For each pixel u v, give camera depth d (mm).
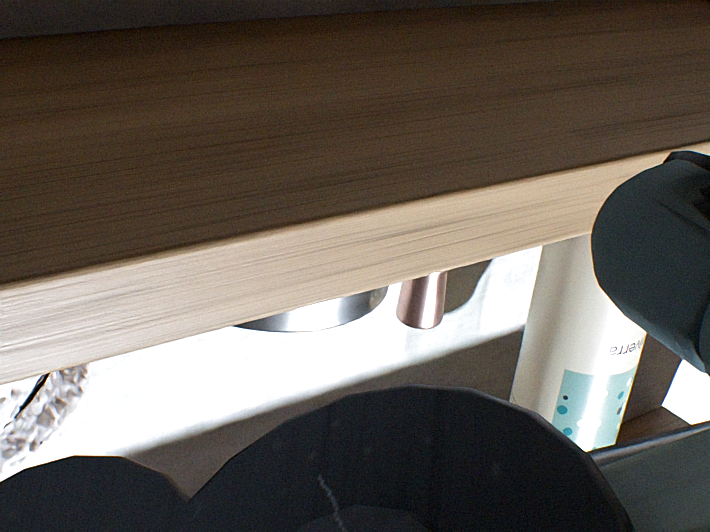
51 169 221
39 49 301
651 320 90
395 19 381
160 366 409
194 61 305
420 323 363
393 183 235
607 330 407
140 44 316
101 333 193
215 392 433
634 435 647
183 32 334
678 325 86
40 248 188
